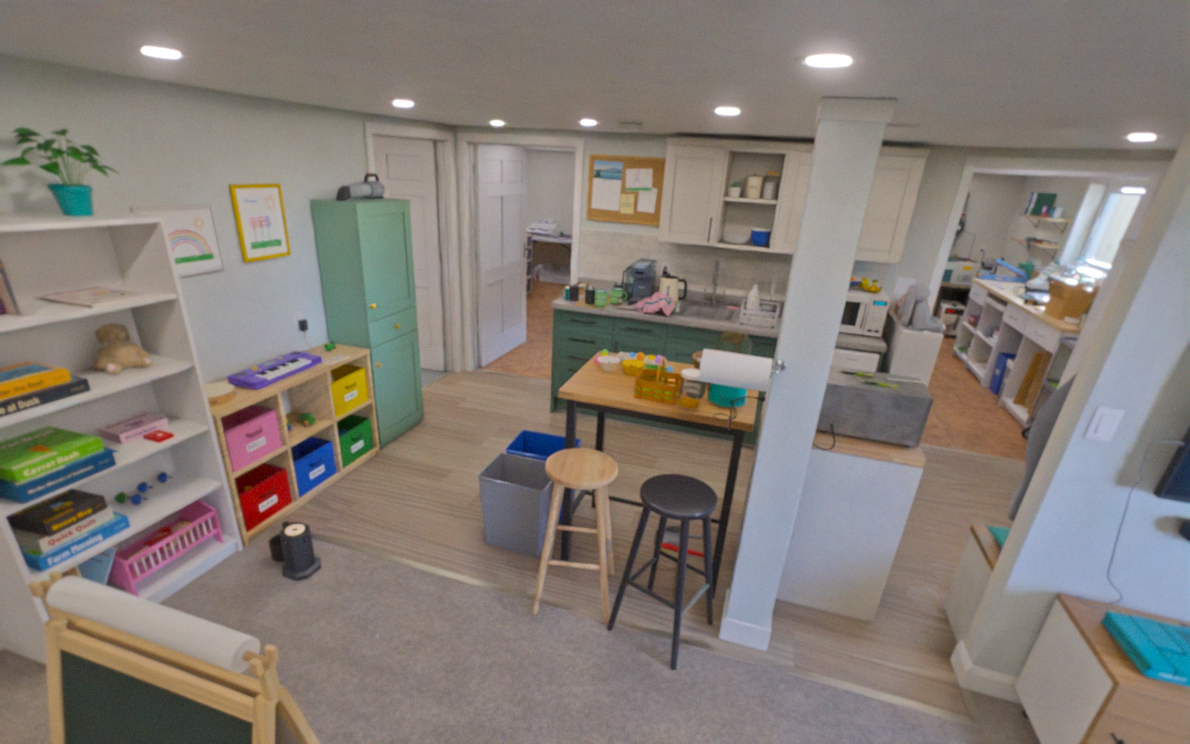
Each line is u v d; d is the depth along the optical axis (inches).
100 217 82.08
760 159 155.70
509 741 78.12
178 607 97.28
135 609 41.37
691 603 91.82
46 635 45.31
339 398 132.49
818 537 99.91
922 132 107.00
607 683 87.79
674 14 33.31
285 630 93.87
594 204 174.66
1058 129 90.73
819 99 67.53
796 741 80.42
